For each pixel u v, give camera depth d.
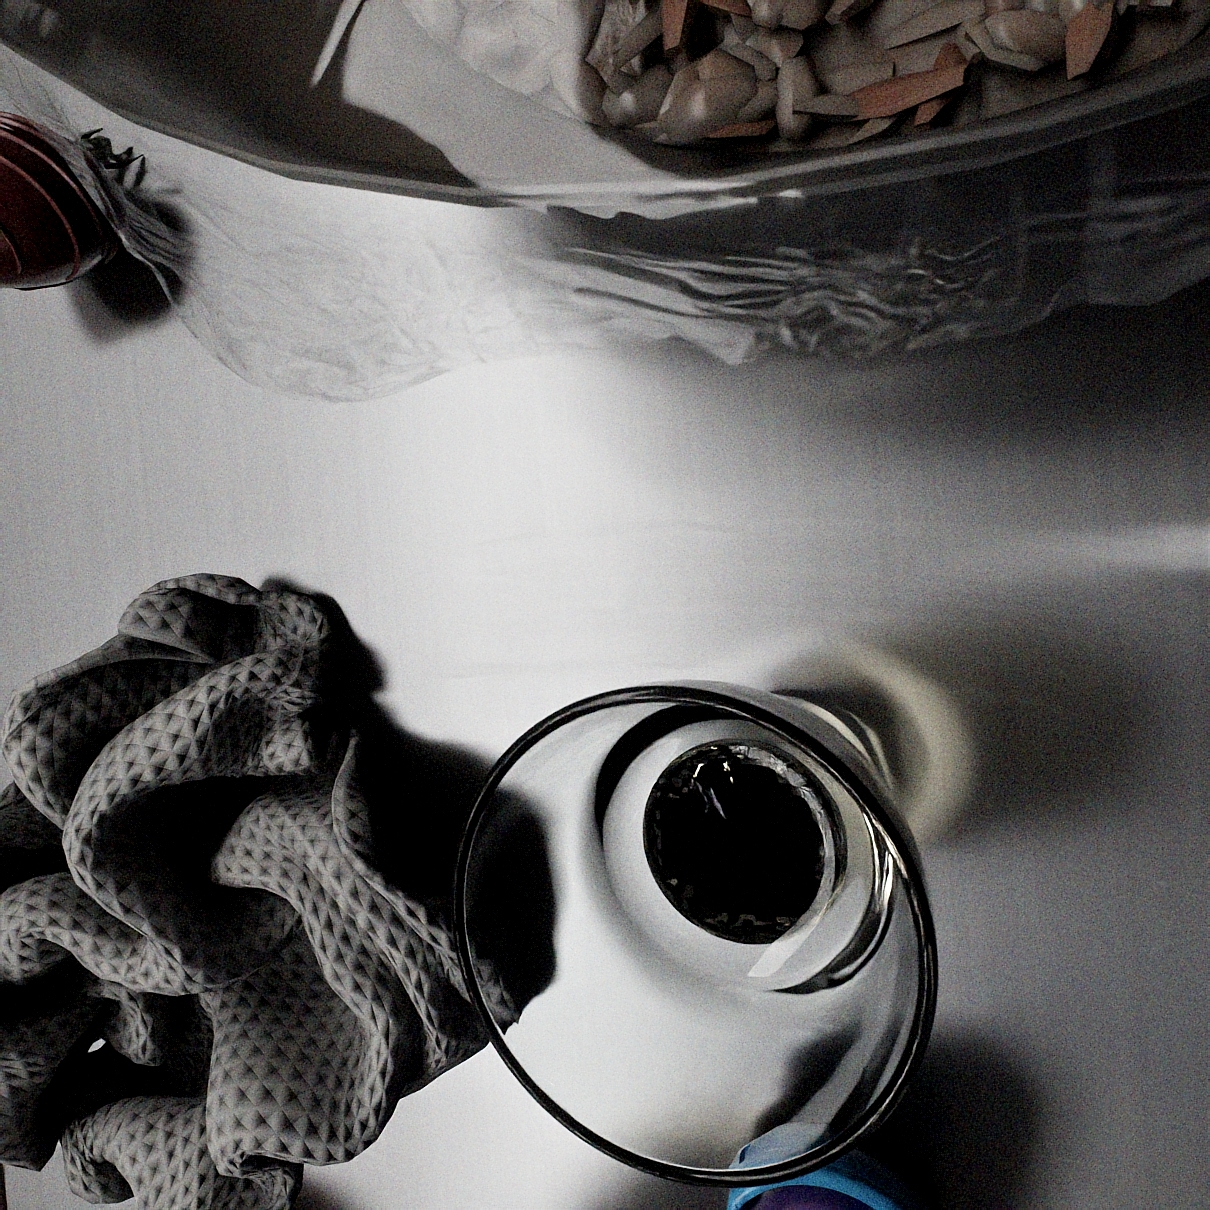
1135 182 0.147
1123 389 0.149
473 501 0.198
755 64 0.134
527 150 0.134
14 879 0.222
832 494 0.169
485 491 0.197
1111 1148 0.157
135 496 0.238
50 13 0.100
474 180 0.075
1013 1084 0.162
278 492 0.219
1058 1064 0.159
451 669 0.203
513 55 0.151
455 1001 0.192
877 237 0.163
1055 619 0.155
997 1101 0.164
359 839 0.174
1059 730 0.156
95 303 0.239
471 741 0.202
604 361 0.185
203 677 0.194
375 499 0.208
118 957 0.193
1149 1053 0.154
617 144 0.140
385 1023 0.187
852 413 0.166
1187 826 0.150
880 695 0.167
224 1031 0.203
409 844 0.210
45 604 0.253
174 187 0.226
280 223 0.214
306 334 0.213
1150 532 0.149
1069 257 0.151
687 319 0.177
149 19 0.113
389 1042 0.187
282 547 0.220
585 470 0.188
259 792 0.214
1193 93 0.055
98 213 0.212
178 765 0.187
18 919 0.198
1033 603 0.157
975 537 0.159
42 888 0.204
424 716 0.207
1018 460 0.156
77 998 0.215
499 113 0.144
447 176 0.076
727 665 0.178
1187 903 0.150
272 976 0.215
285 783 0.211
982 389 0.158
